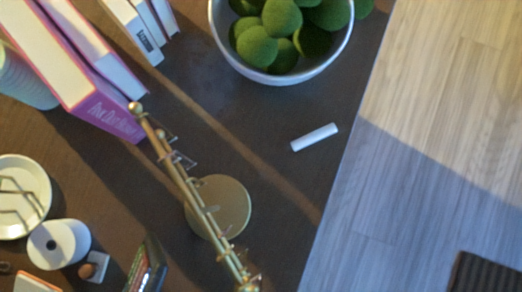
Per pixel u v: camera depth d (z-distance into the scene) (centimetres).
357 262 173.5
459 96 182.4
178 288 86.1
